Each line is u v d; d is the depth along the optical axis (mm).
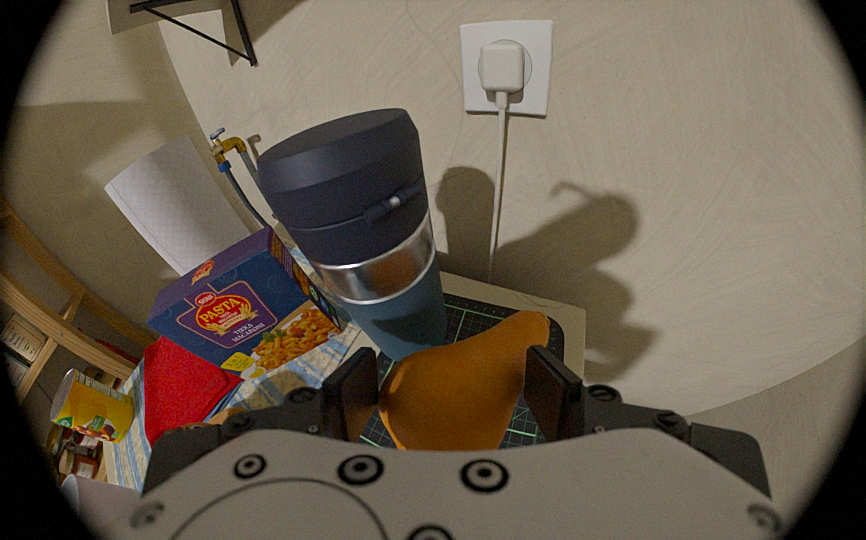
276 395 160
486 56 136
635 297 260
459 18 142
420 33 162
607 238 228
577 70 136
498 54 132
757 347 168
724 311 184
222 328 123
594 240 239
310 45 201
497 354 97
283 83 258
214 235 197
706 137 107
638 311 273
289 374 177
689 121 110
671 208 164
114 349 244
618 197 191
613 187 187
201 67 287
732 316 179
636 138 146
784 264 96
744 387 231
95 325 218
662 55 92
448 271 417
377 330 125
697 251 170
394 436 72
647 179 163
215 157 330
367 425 146
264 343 156
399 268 95
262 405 151
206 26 201
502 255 327
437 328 158
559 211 237
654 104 120
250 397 155
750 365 194
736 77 63
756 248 118
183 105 402
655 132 133
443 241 363
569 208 228
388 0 144
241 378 164
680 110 109
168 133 388
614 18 93
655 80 108
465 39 148
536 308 214
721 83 75
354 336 208
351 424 63
